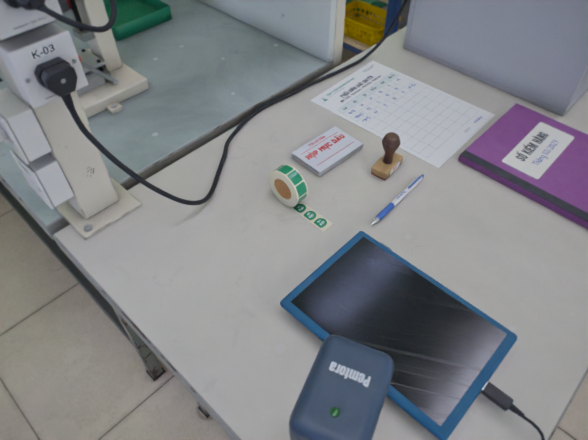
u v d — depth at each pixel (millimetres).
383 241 712
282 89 985
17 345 1456
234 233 722
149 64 1047
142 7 1231
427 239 715
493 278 668
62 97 545
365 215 747
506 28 907
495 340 575
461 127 899
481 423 535
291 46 1102
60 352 1441
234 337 606
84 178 688
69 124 627
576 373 574
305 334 609
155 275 669
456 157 841
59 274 1635
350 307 606
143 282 661
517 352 593
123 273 671
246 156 841
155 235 718
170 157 849
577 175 791
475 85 996
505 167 803
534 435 526
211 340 603
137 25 1128
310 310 603
